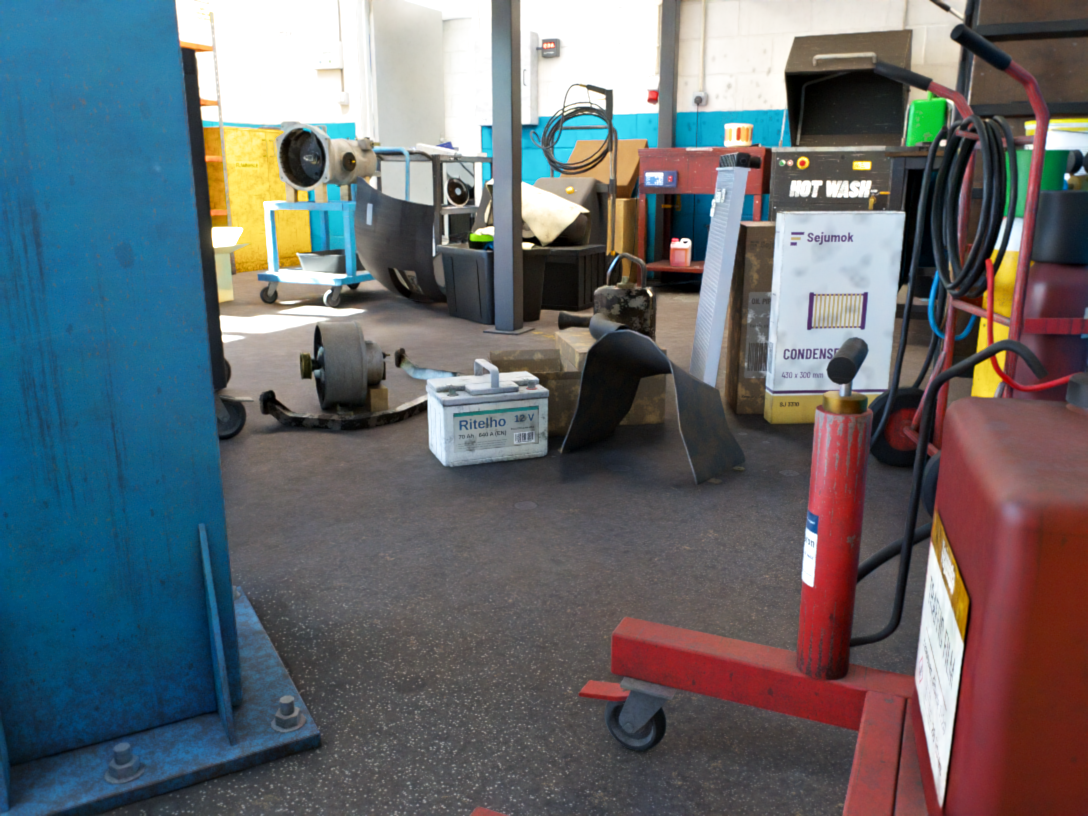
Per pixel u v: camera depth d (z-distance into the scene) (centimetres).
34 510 100.1
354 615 145.8
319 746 112.2
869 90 540.6
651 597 152.2
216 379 233.7
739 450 223.2
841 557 93.0
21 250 94.0
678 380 206.9
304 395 293.7
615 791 104.0
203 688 114.3
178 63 97.4
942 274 192.4
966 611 61.8
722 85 588.5
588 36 617.0
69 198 95.1
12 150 91.7
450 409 217.9
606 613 146.6
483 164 672.3
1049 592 55.0
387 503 196.1
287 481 210.3
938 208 195.4
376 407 272.7
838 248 248.2
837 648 95.7
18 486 98.8
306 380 315.5
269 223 505.7
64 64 92.3
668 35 582.7
